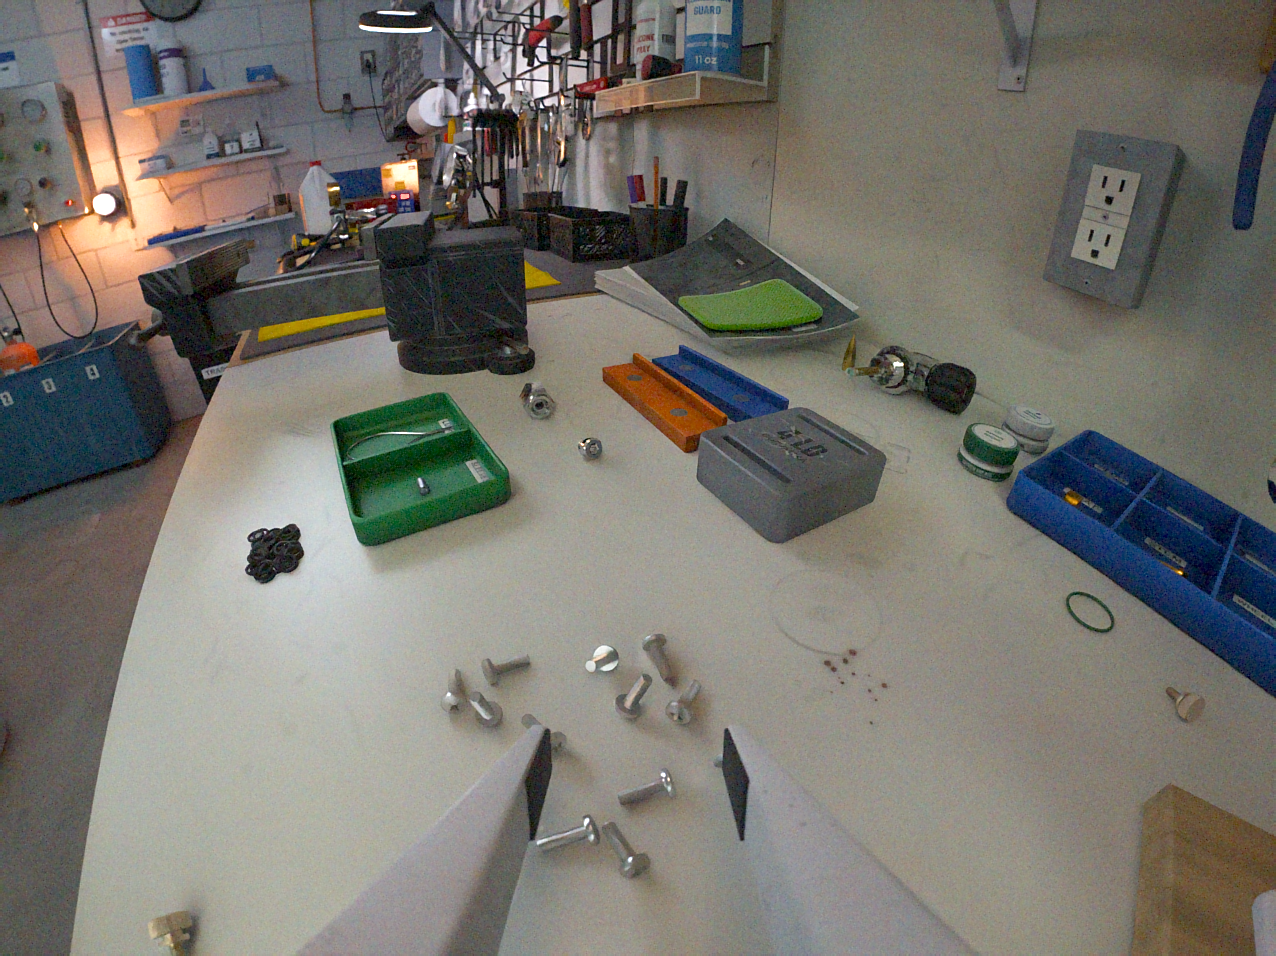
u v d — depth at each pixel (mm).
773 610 221
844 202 503
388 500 275
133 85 1491
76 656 1117
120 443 1911
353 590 223
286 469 307
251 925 105
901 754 160
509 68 1109
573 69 856
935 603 221
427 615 214
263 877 117
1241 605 196
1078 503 261
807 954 57
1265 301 210
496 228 455
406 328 414
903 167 428
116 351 1769
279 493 285
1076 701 169
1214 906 85
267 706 168
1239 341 231
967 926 109
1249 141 166
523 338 469
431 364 428
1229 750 137
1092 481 281
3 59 1193
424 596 223
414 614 214
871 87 420
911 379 397
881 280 497
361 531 240
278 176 2133
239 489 287
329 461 316
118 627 1232
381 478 293
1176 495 275
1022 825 132
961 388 371
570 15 695
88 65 1403
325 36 1883
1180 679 169
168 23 1497
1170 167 217
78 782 826
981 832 132
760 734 171
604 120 855
